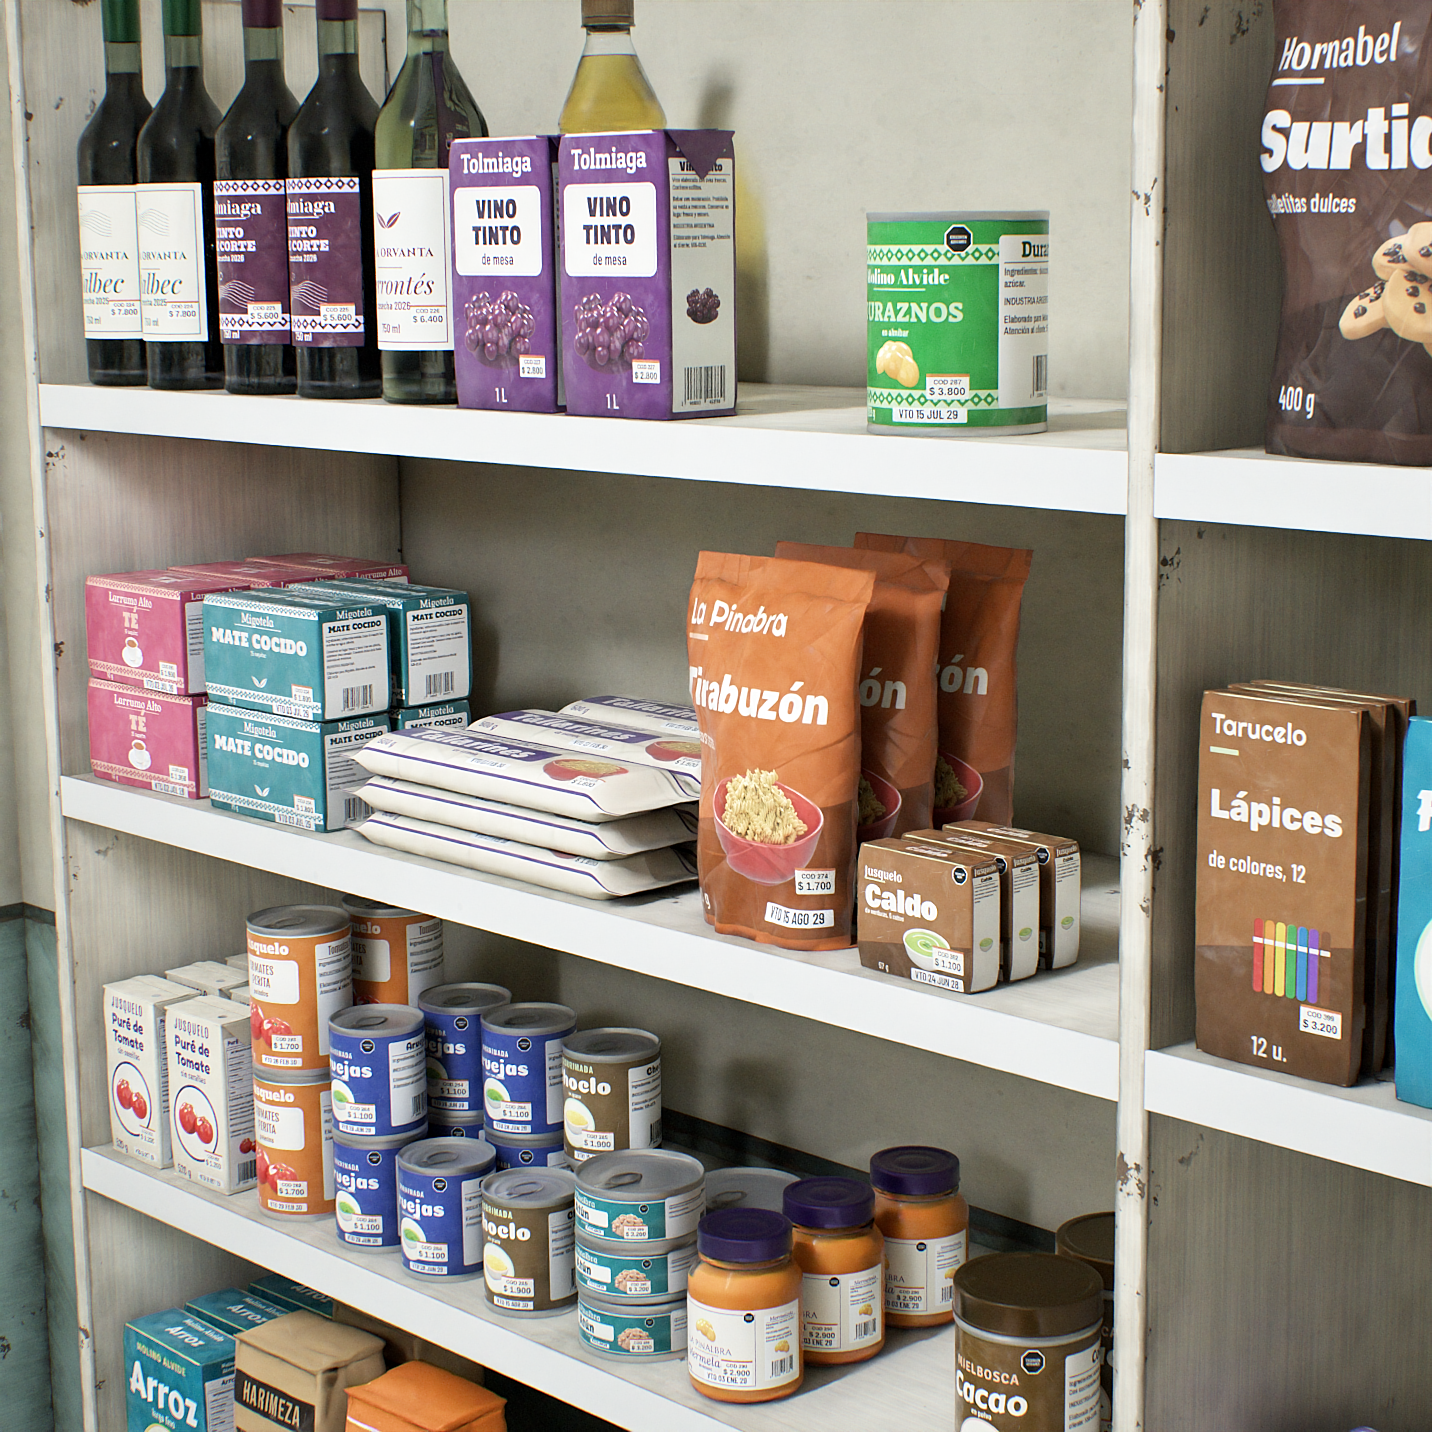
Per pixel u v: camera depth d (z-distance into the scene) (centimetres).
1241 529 137.7
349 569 210.1
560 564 217.1
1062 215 176.9
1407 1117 126.9
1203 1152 141.9
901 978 151.5
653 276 158.4
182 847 199.4
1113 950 156.9
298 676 189.2
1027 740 184.8
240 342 188.6
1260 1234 146.7
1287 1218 148.4
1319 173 126.5
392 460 229.4
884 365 146.6
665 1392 169.5
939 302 144.0
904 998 149.1
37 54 202.0
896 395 146.1
